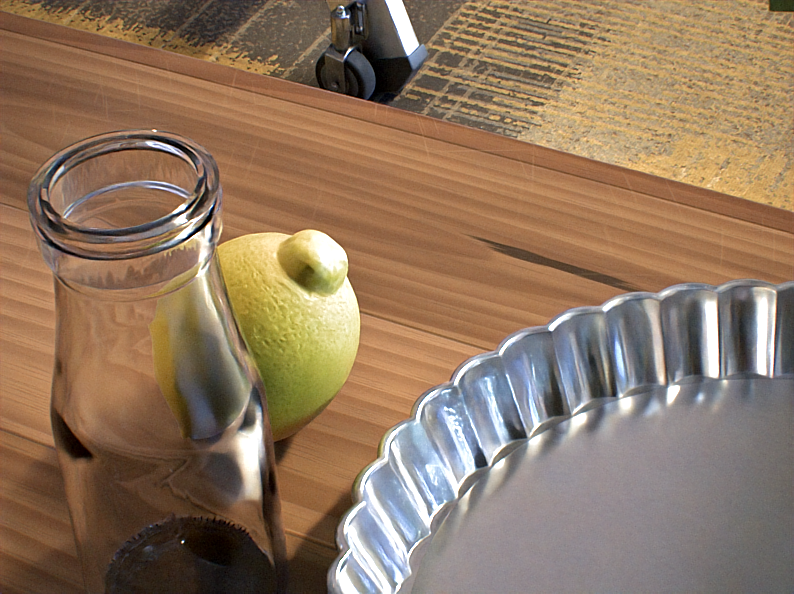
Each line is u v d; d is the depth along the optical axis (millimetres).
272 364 675
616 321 726
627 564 666
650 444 709
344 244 807
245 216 825
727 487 690
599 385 729
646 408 723
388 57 2506
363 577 643
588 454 707
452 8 2700
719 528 676
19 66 921
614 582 660
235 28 2690
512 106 2517
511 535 679
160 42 2674
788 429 710
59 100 897
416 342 760
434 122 868
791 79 2535
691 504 685
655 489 692
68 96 899
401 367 750
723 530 675
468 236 807
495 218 815
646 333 730
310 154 855
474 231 809
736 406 721
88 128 879
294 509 697
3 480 714
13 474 716
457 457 701
